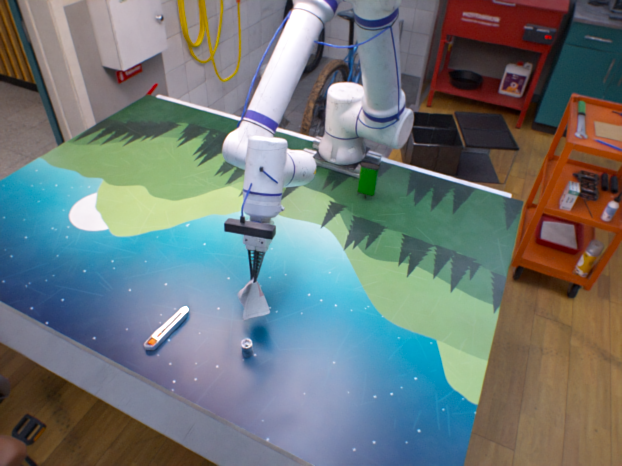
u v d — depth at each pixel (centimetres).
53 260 155.4
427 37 424.7
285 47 131.3
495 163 340.5
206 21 300.6
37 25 220.4
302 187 190.7
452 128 313.5
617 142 202.1
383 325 140.4
